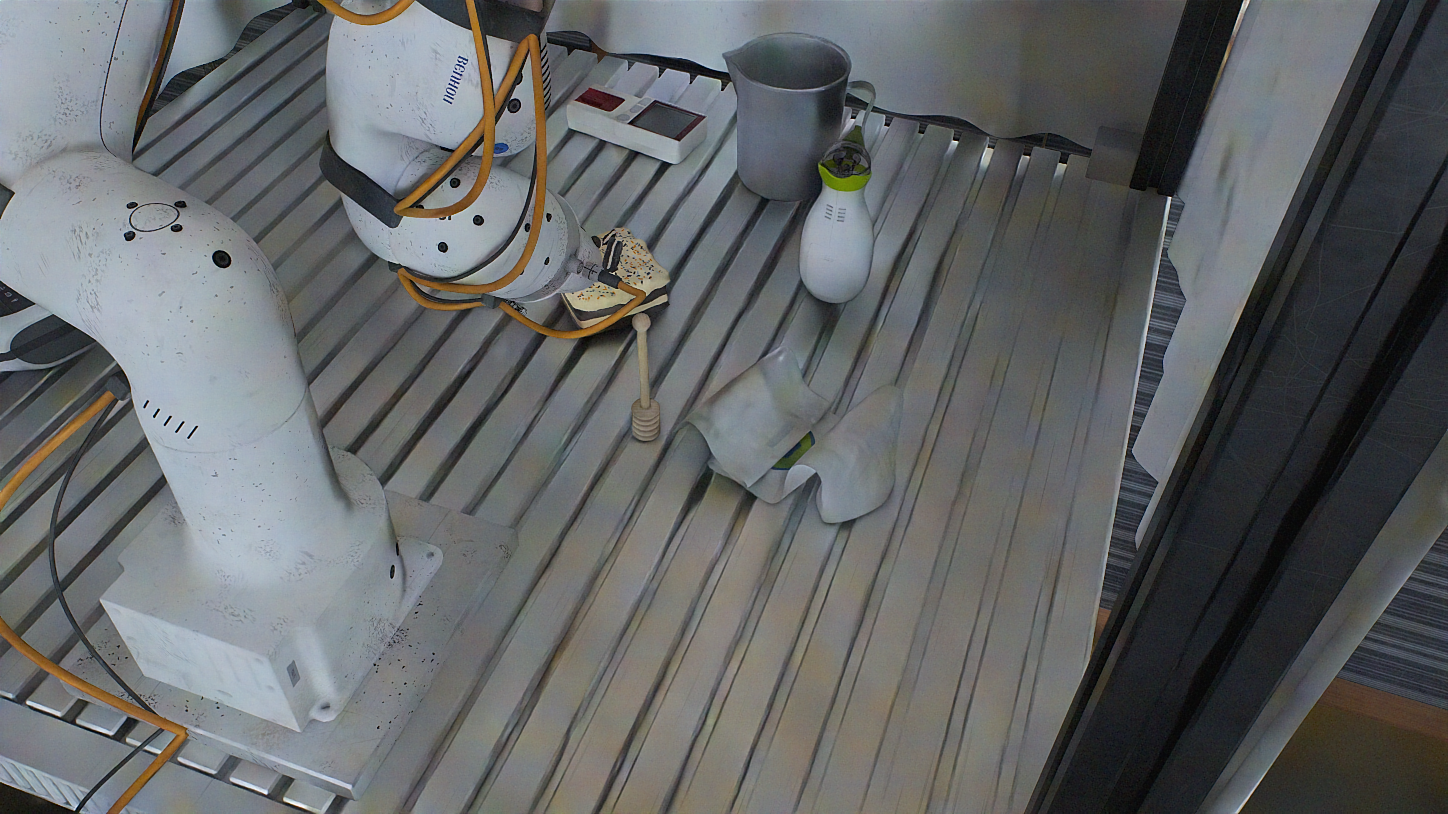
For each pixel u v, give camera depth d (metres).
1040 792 0.441
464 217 0.681
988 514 0.812
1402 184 0.218
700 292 0.970
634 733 0.696
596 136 1.121
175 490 0.609
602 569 0.785
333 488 0.656
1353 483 0.266
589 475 0.827
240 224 1.015
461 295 0.959
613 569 0.771
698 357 0.915
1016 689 0.717
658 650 0.728
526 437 0.867
